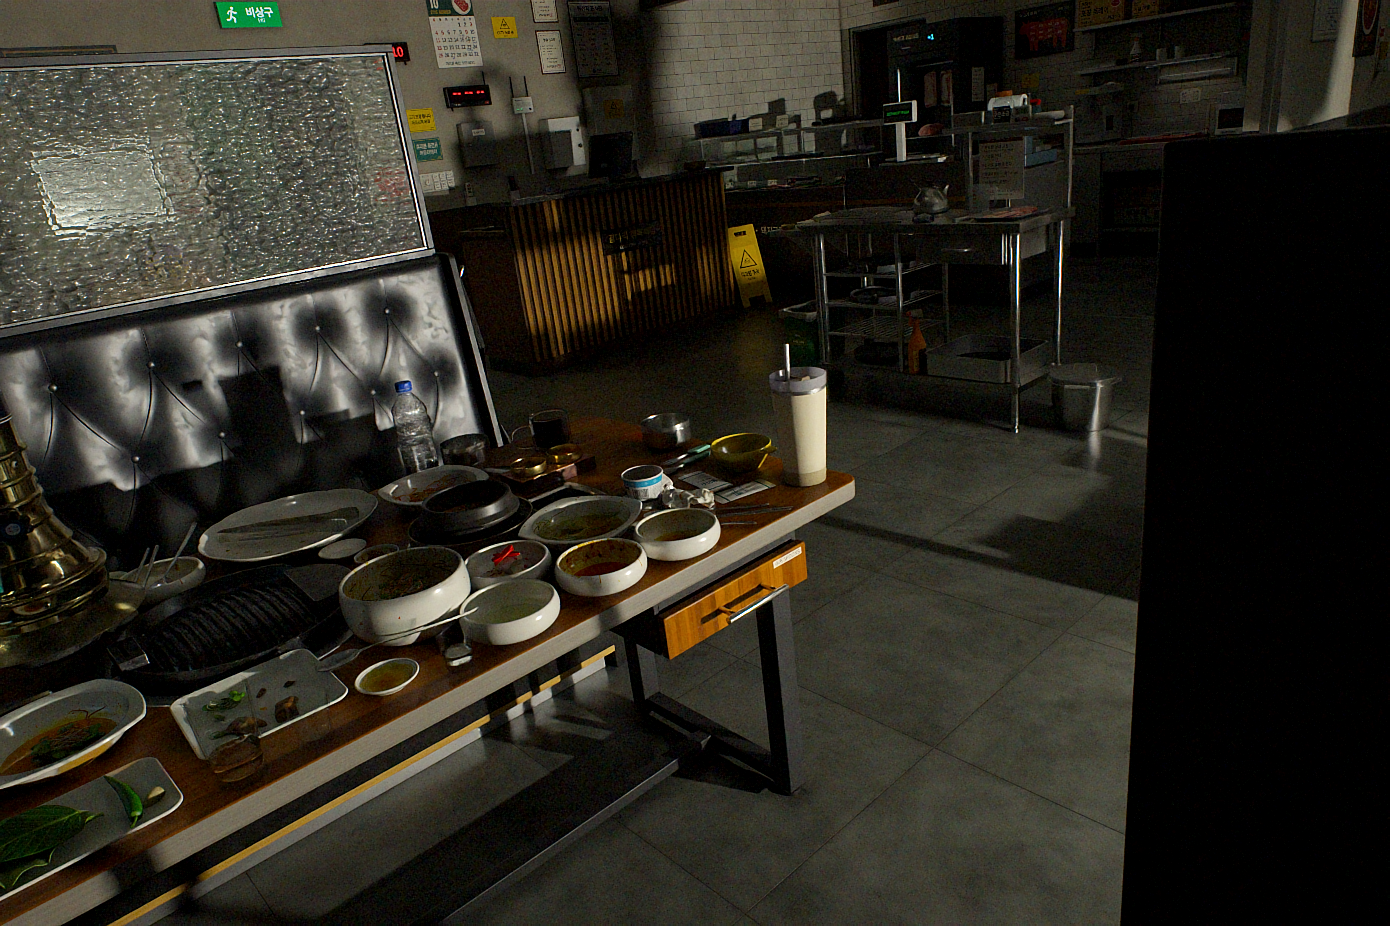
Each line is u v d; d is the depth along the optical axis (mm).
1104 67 7302
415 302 2418
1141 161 6920
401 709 1105
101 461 1982
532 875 1806
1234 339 406
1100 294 6120
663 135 7946
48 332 1917
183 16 5401
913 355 4077
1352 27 5263
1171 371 430
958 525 3062
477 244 5761
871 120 7101
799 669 2372
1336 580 407
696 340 6234
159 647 1287
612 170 6211
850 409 4392
